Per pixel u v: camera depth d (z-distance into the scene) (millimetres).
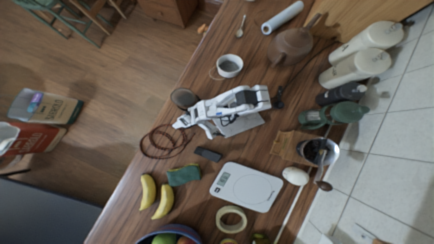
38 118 1100
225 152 464
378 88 386
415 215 217
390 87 356
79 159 1352
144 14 1478
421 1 328
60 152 1357
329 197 361
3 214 1090
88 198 1322
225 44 495
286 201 452
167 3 1161
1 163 1219
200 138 468
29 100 1147
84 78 1419
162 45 1450
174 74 1425
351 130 400
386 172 278
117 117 1387
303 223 389
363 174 314
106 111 1391
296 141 370
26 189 1106
